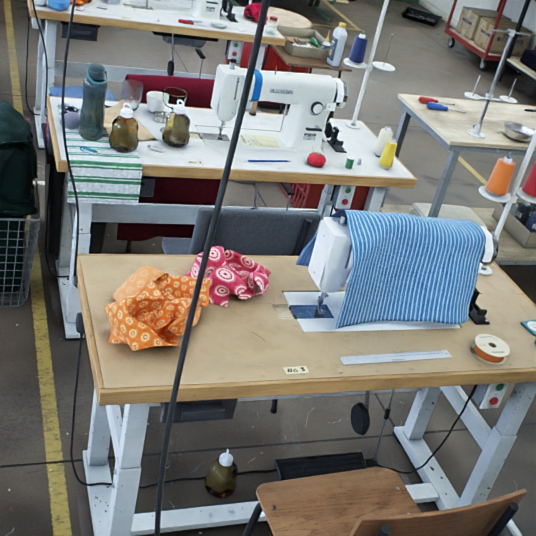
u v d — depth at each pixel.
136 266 2.123
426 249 2.039
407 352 2.038
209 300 2.049
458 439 2.949
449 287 2.086
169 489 2.470
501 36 7.416
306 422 2.859
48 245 3.427
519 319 2.294
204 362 1.840
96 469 2.412
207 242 0.734
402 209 4.028
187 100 3.271
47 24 3.961
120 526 2.033
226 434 2.725
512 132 3.457
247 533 2.029
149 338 1.786
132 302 1.800
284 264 2.288
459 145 3.338
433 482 2.657
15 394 2.683
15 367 2.794
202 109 3.182
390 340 2.070
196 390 1.765
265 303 2.098
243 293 2.095
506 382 2.080
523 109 3.913
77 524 2.292
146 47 6.092
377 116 5.824
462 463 2.843
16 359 2.830
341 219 1.985
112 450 2.559
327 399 2.991
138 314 1.856
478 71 7.487
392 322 2.145
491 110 3.791
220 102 2.859
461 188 4.992
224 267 2.078
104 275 2.057
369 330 2.090
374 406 3.012
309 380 1.862
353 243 1.938
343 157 3.056
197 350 1.873
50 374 2.800
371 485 2.031
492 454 2.357
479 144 3.367
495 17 7.710
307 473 2.488
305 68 5.404
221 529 2.381
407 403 3.068
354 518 1.927
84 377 2.823
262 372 1.852
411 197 4.720
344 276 2.018
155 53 6.014
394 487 2.040
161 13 4.236
